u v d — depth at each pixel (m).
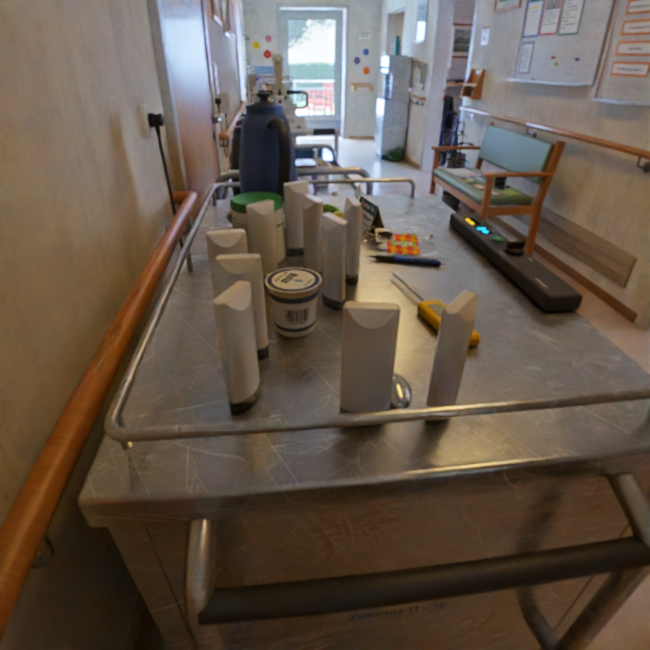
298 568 0.450
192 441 0.404
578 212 2.834
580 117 2.734
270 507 0.373
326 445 0.401
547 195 3.155
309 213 0.645
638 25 2.189
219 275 0.455
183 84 1.545
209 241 0.513
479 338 0.534
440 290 0.672
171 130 1.340
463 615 0.563
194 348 0.536
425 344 0.544
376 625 0.548
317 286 0.525
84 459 0.669
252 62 7.357
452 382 0.396
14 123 0.524
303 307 0.529
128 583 0.802
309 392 0.465
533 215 2.997
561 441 0.402
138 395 0.460
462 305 0.361
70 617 0.579
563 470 0.393
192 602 0.336
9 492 0.475
